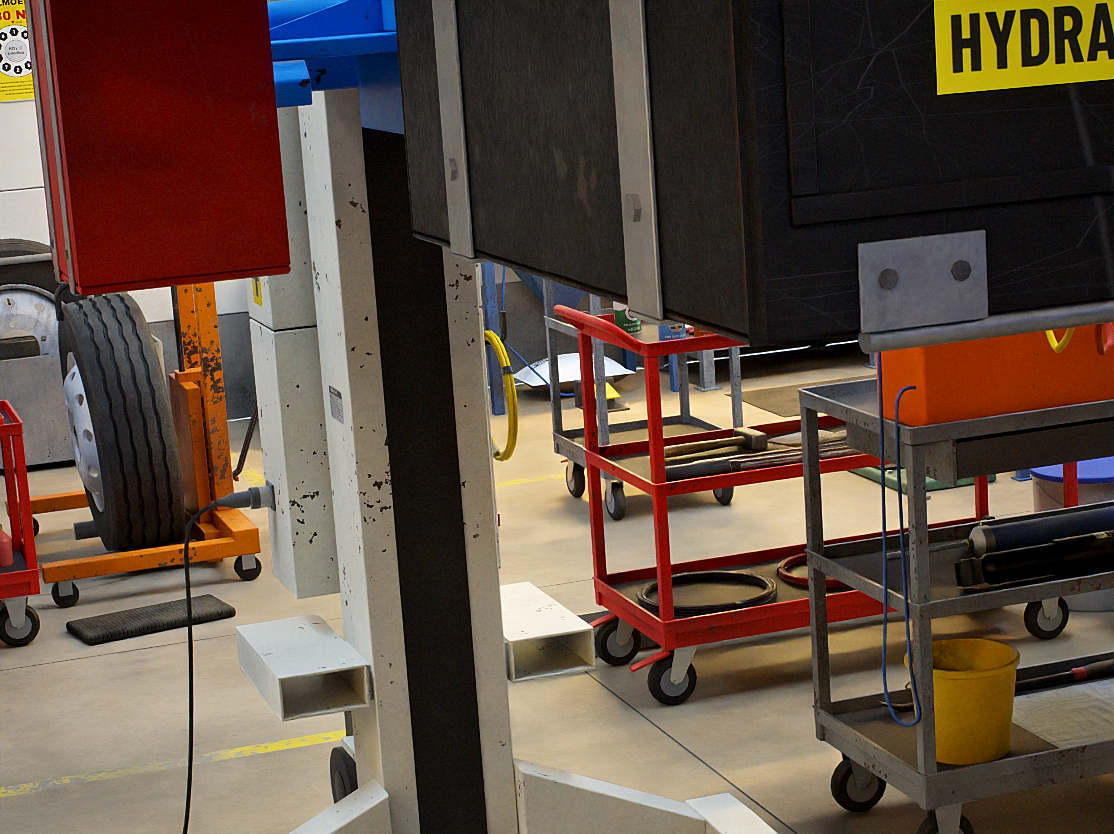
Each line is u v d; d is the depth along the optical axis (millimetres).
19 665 6512
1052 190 1001
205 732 5817
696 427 8119
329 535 4594
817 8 956
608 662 6119
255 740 5730
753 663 6074
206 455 7663
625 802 4569
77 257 3042
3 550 6789
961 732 4621
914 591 4459
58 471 9135
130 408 7177
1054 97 998
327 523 4589
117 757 5672
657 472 5611
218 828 5148
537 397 10000
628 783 5255
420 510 4377
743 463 5755
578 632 4611
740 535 7409
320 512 4581
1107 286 1021
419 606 4407
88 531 7814
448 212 1377
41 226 9559
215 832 5125
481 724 4492
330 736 5720
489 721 4497
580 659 4606
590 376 6020
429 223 1430
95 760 5660
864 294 981
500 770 4521
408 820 4475
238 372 9926
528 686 6011
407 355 4321
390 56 3809
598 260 1149
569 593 6868
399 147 4252
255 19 3067
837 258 977
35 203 9537
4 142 9458
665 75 1035
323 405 4548
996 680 4600
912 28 971
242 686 6177
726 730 5566
